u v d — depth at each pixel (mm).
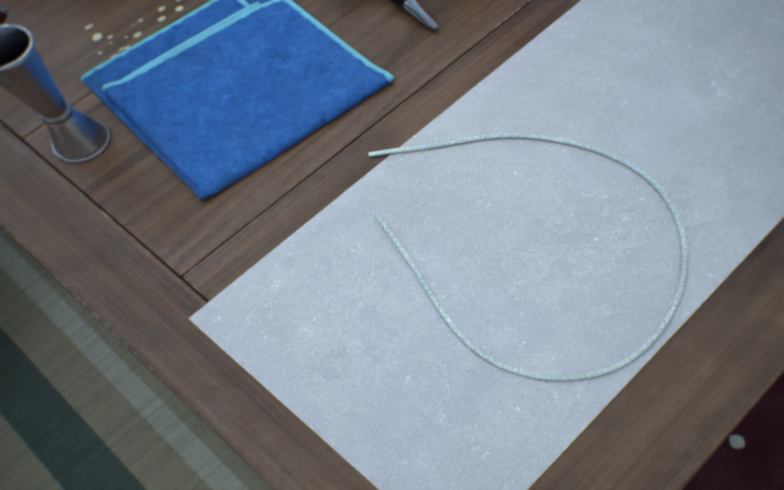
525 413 447
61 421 1242
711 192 512
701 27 587
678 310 471
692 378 451
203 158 555
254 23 623
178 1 655
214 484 1169
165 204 547
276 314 493
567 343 467
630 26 594
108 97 599
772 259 485
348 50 603
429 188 533
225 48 610
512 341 470
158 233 535
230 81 592
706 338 462
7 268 1401
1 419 1252
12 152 585
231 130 567
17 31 494
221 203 544
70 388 1270
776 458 674
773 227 495
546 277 490
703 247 492
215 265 518
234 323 493
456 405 453
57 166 574
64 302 1355
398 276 500
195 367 481
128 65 615
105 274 522
